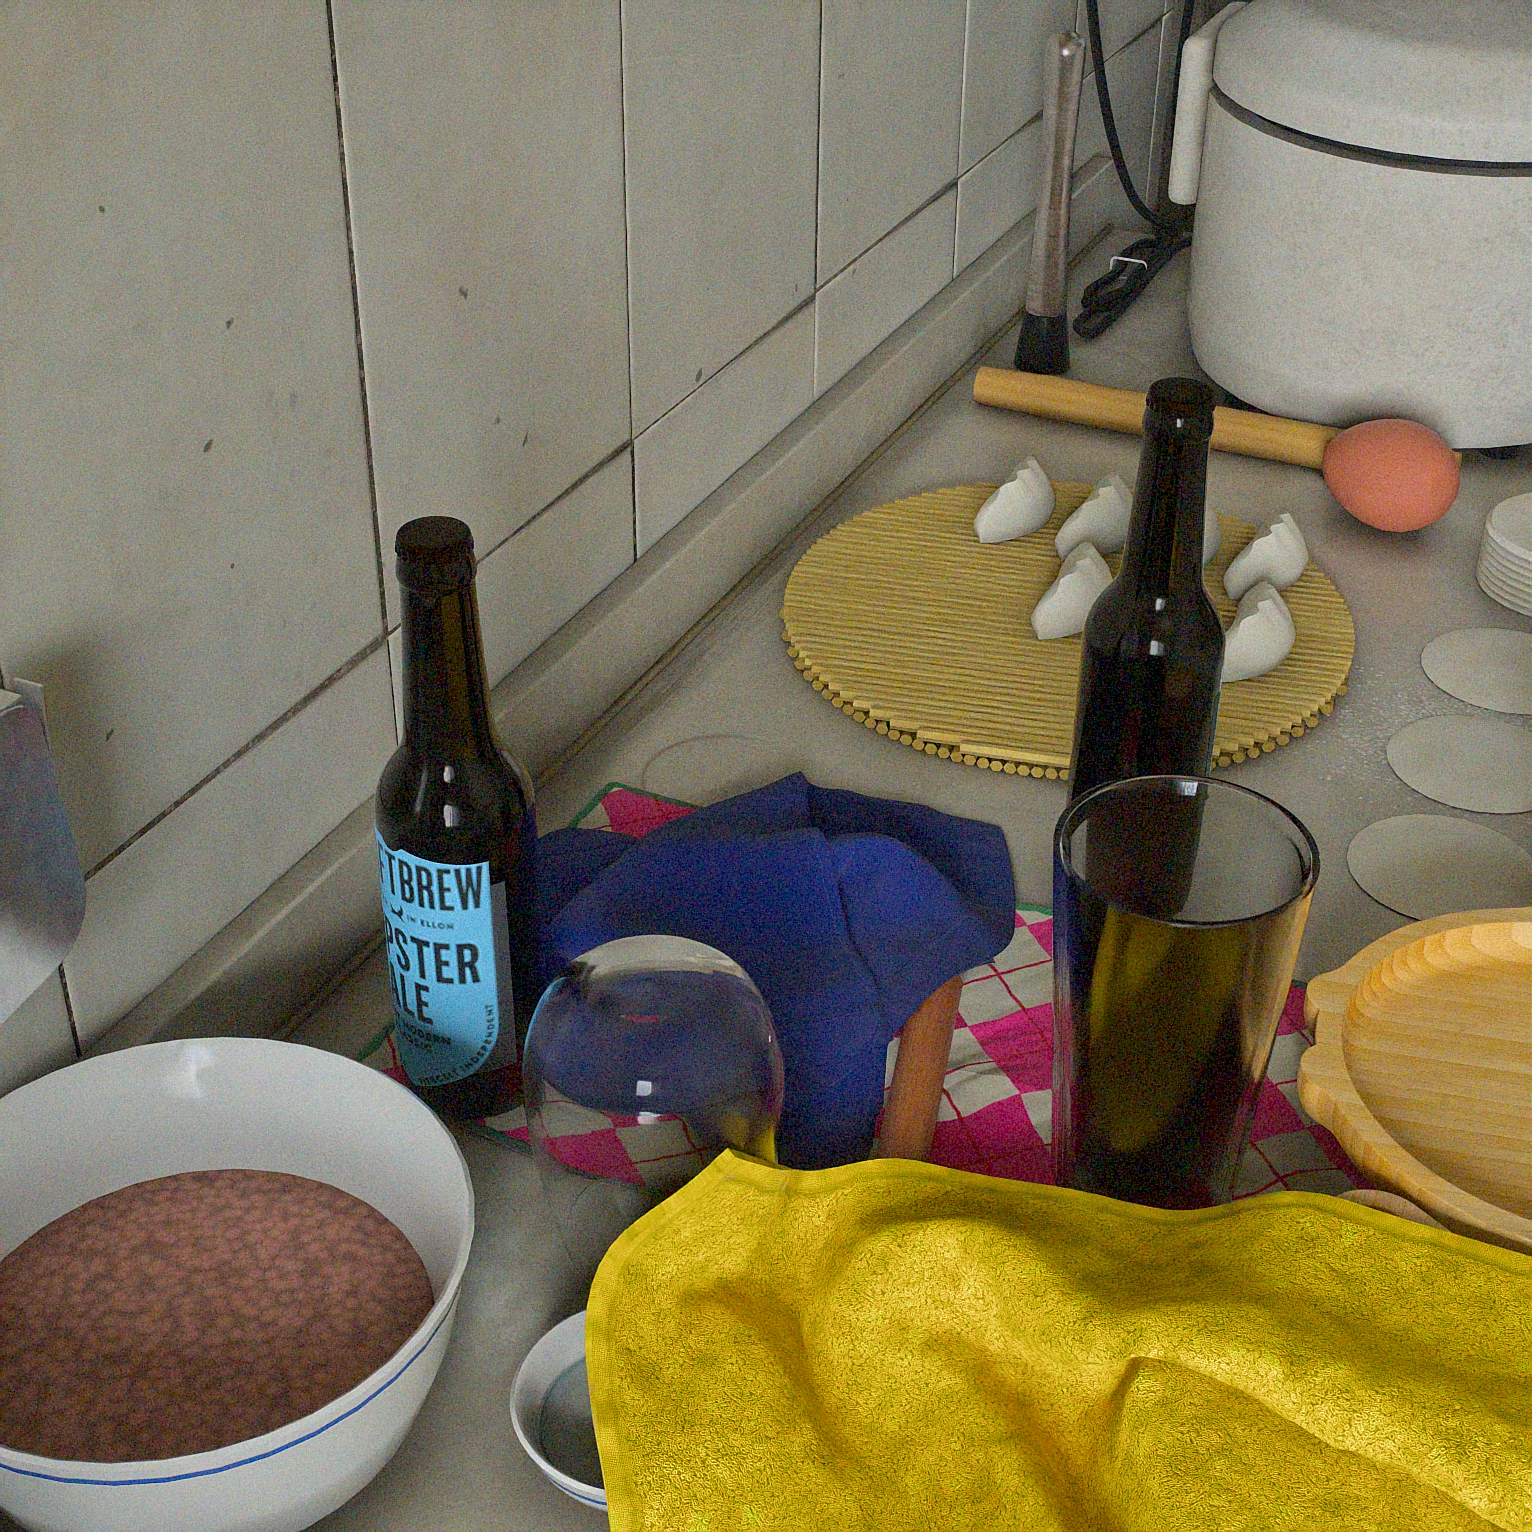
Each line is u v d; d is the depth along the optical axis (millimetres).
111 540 746
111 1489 618
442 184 871
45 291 689
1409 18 1244
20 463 698
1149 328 1470
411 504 908
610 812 1007
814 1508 683
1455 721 1075
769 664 1117
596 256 993
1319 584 1164
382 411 872
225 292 768
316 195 801
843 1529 682
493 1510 697
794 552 1213
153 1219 750
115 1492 620
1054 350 1398
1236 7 1371
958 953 891
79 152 687
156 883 815
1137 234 1612
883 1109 848
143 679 780
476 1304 767
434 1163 727
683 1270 736
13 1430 677
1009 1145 831
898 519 1222
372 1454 666
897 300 1332
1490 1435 632
